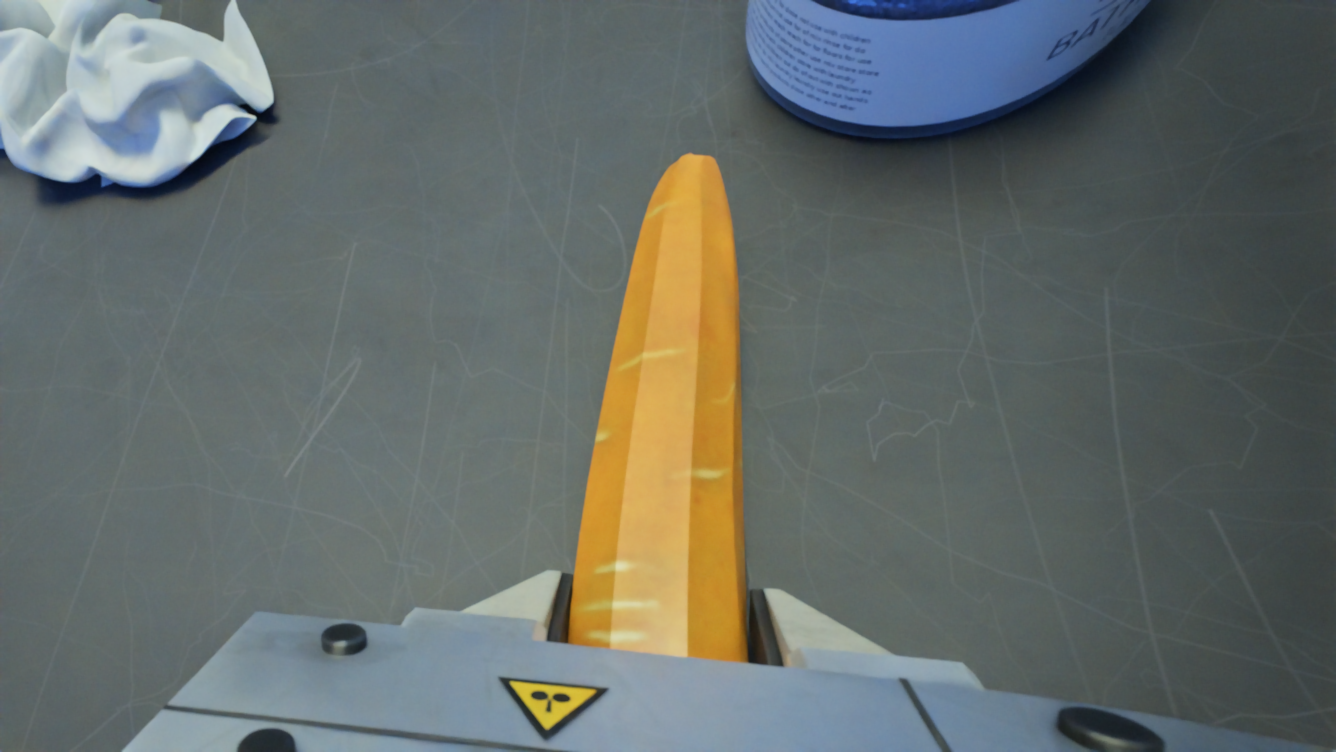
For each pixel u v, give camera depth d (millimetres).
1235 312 167
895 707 95
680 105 222
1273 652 145
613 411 165
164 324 239
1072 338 172
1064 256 179
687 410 155
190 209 256
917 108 191
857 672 112
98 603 206
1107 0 176
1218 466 157
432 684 102
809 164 204
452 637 113
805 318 188
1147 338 168
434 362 209
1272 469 155
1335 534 151
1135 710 145
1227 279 170
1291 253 170
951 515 163
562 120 231
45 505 223
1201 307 169
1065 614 152
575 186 221
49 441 232
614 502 154
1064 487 160
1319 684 143
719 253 170
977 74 183
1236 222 174
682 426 154
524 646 110
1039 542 158
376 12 271
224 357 228
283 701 100
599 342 199
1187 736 91
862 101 194
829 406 178
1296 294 167
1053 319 174
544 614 139
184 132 253
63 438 231
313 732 94
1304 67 184
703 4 235
